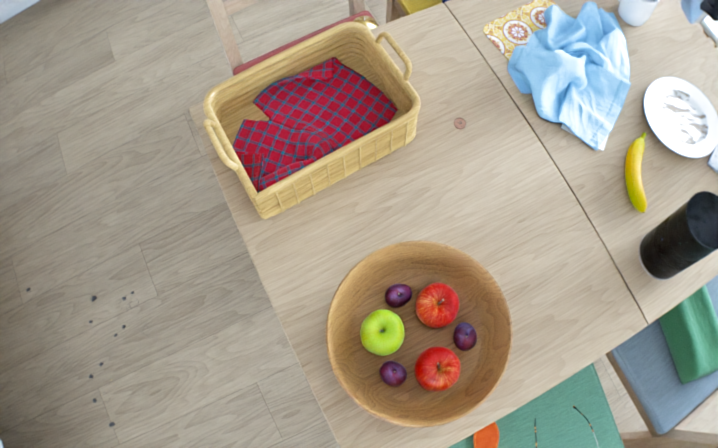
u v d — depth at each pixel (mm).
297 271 1043
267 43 2099
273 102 1140
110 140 1977
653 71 1187
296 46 1069
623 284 1030
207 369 1721
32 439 1634
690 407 1218
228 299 1791
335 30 1083
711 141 1111
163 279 1812
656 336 1276
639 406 1291
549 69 1118
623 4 1197
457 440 946
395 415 922
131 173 1933
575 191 1091
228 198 1089
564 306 1019
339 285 966
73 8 2194
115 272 1819
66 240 1856
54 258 1835
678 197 1087
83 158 1955
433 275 1028
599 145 1117
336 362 937
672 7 1254
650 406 1225
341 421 959
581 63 1119
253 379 1712
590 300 1022
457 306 958
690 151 1102
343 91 1147
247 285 1806
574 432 1210
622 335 999
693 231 986
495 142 1124
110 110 2018
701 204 917
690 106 1151
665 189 1093
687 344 1207
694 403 1220
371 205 1083
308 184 1035
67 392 1689
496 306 977
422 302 956
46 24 2172
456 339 961
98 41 2127
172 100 2025
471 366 977
